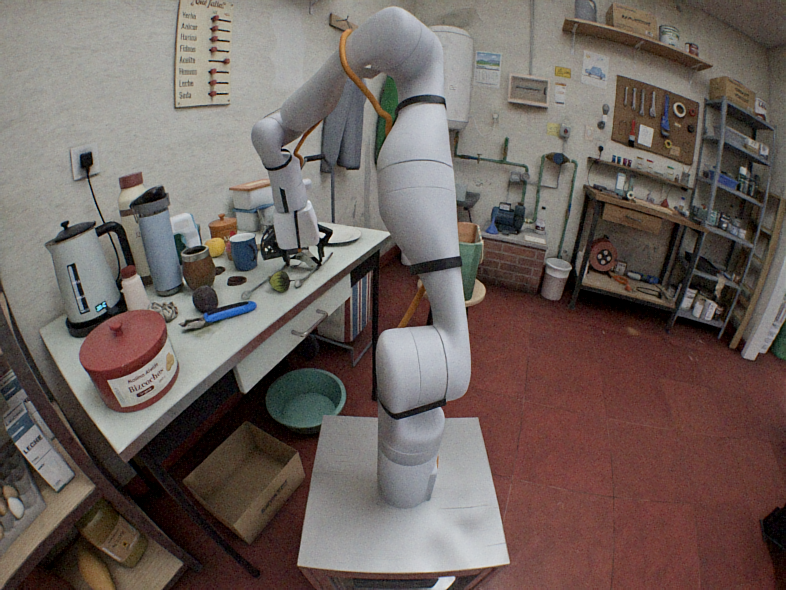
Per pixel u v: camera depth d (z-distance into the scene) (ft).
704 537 2.056
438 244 1.126
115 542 1.608
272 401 4.177
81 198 1.858
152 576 1.745
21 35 0.634
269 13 3.054
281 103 3.926
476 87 7.342
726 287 6.353
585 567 2.324
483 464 1.826
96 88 1.613
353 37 1.160
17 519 0.689
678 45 4.086
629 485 3.156
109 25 1.401
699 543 2.019
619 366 5.373
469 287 4.274
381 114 1.340
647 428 3.966
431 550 1.342
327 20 4.102
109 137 1.940
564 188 7.616
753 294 4.859
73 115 1.512
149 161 2.440
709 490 2.646
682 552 2.030
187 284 2.212
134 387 1.181
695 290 6.226
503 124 7.533
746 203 5.176
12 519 0.669
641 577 1.979
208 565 2.274
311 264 2.643
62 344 1.525
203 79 2.633
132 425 1.147
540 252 7.382
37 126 1.218
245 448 3.576
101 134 1.851
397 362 1.096
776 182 3.954
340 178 5.904
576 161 6.970
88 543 1.705
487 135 7.827
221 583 2.133
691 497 2.678
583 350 5.855
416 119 1.155
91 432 2.163
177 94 2.421
